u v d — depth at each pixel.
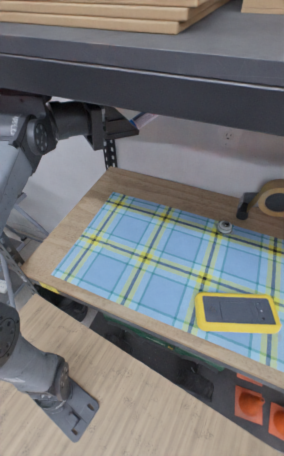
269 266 0.691
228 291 0.640
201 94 0.169
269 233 0.776
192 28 0.207
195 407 0.510
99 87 0.196
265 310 0.573
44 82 0.214
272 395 1.163
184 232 0.781
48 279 0.670
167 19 0.184
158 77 0.173
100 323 1.400
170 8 0.179
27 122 0.305
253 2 0.257
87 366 0.563
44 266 0.698
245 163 0.817
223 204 0.870
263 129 0.169
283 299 0.624
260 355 0.536
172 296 0.632
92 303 0.622
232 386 1.188
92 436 0.480
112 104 0.202
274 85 0.150
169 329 0.576
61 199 1.427
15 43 0.198
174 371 1.234
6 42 0.201
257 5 0.258
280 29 0.201
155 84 0.177
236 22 0.225
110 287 0.651
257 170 0.817
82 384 0.539
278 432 1.068
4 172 0.268
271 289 0.643
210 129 0.783
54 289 0.670
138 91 0.186
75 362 0.569
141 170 1.022
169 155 0.915
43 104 0.326
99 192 0.920
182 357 1.127
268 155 0.767
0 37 0.200
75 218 0.828
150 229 0.790
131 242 0.754
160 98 0.183
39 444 0.473
